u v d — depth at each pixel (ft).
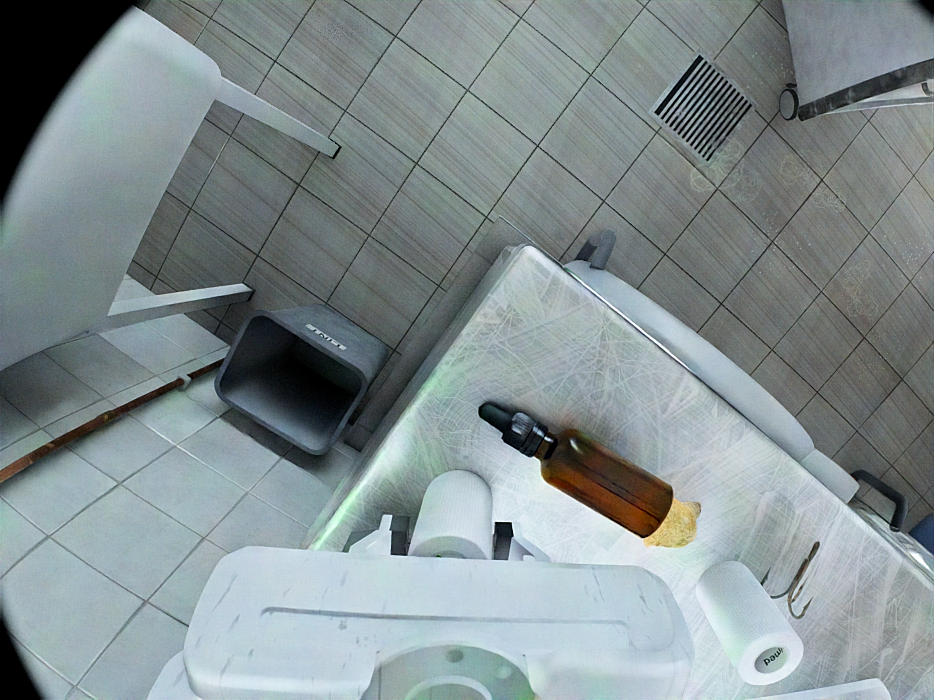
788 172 3.814
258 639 0.529
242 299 3.786
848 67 2.755
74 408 2.376
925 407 4.576
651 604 0.686
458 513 0.855
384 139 3.601
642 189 3.815
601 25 3.408
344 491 1.270
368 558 0.697
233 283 3.867
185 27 3.197
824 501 1.104
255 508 2.768
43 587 1.592
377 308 4.004
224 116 3.452
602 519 1.085
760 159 3.774
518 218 3.838
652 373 0.981
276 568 0.644
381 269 3.906
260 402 3.311
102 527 1.995
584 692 0.539
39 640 1.426
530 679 0.543
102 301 2.138
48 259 1.591
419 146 3.628
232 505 2.664
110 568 1.878
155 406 2.846
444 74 3.470
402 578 0.669
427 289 3.976
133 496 2.245
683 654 0.579
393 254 3.874
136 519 2.158
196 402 3.158
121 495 2.198
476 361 0.954
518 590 0.682
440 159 3.667
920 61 2.180
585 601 0.681
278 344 3.726
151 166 1.877
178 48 1.568
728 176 3.809
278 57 3.349
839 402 4.502
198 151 3.519
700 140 3.709
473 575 0.697
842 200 3.902
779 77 3.570
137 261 3.751
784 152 3.762
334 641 0.559
